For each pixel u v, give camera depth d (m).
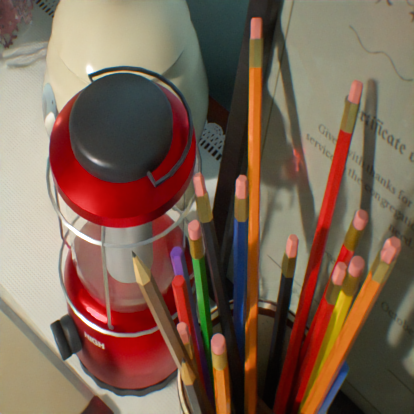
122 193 0.552
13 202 0.761
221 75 0.825
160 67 0.663
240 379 0.602
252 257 0.589
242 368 0.618
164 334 0.502
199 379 0.549
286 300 0.574
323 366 0.513
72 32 0.669
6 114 0.804
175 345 0.511
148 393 0.673
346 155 0.550
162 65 0.663
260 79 0.575
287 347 0.609
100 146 0.552
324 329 0.557
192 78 0.689
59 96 0.689
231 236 0.673
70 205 0.563
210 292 0.701
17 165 0.778
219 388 0.508
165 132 0.555
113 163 0.546
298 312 0.580
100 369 0.660
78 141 0.555
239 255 0.565
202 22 0.809
